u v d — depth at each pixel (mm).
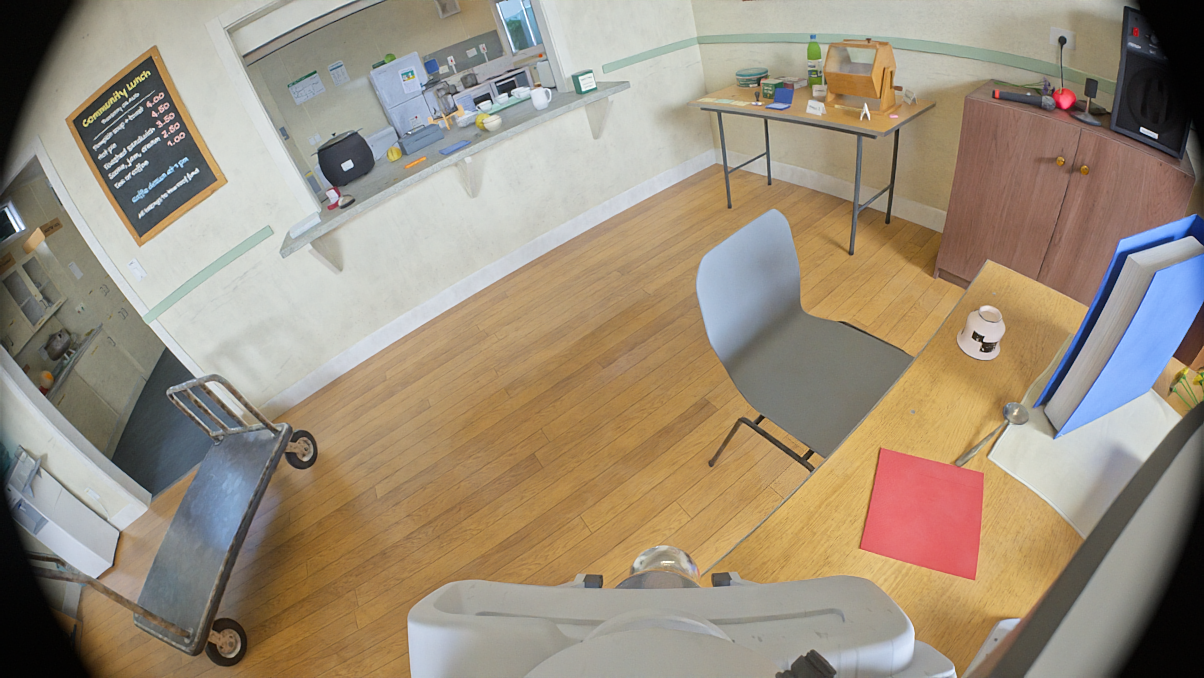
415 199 2192
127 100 1127
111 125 1121
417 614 127
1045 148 981
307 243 1676
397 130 4708
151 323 1588
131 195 1314
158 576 1115
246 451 1594
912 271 1774
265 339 2025
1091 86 780
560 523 1351
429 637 118
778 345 1122
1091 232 947
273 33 1495
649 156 2890
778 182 2736
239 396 1470
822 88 1867
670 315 1998
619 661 74
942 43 1384
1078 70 926
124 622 1204
